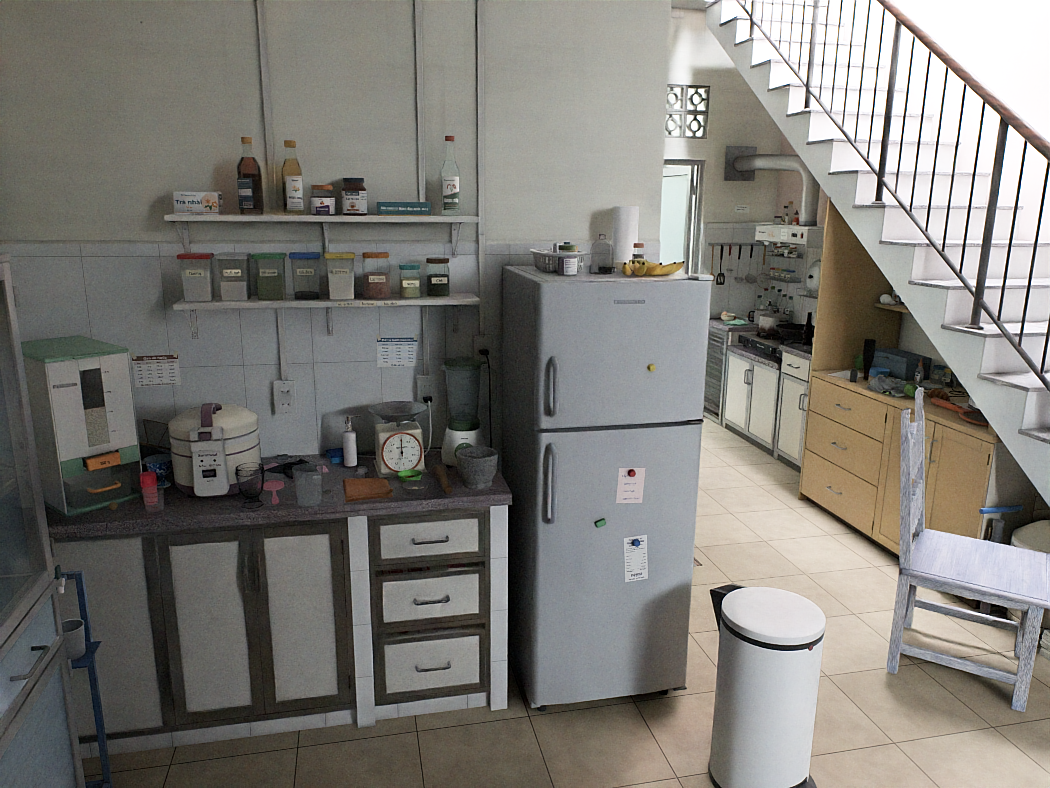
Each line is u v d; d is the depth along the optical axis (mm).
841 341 4678
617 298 2431
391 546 2598
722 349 6784
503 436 3082
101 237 2689
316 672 2653
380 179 2846
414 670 2724
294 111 2731
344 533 2551
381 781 2478
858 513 4304
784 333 5687
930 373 4515
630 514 2619
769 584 3792
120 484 2482
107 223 2683
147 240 2723
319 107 2745
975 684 3013
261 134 2725
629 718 2793
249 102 2693
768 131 6483
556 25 2856
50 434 2344
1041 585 2837
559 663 2698
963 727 2764
